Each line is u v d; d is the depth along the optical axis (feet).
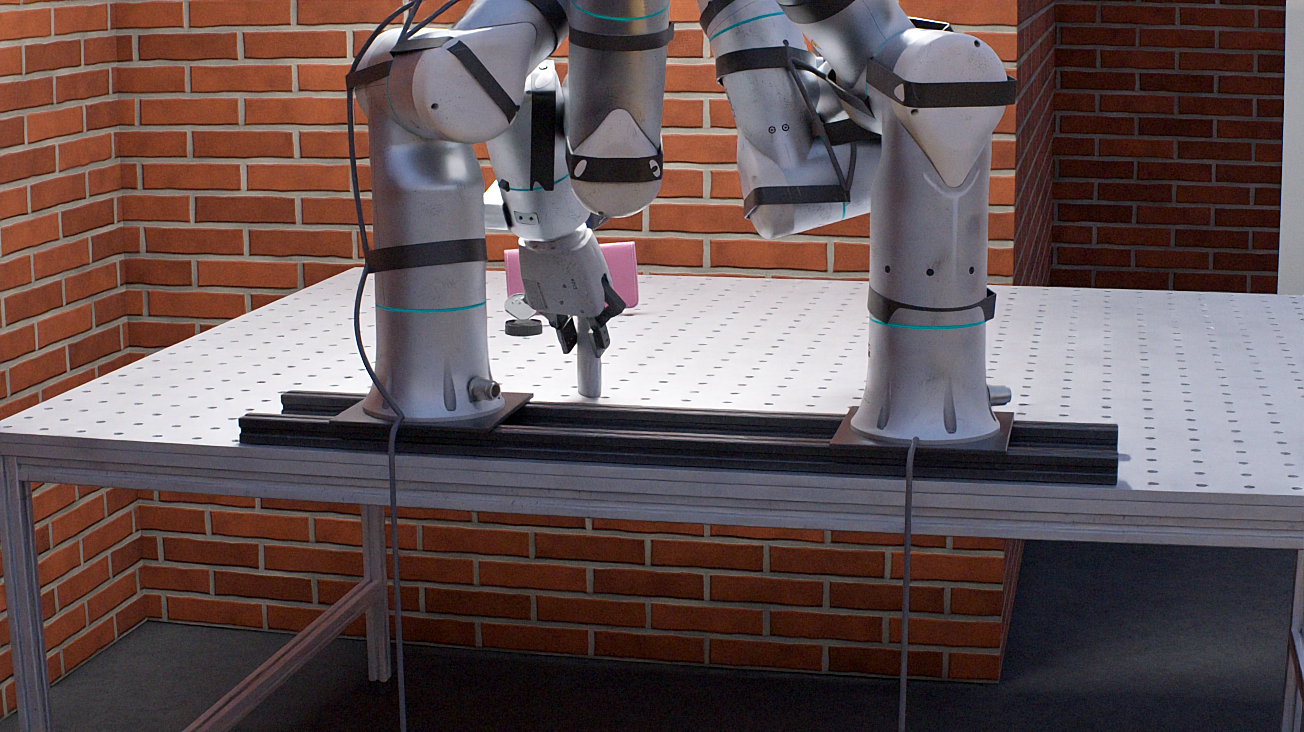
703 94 11.831
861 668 12.259
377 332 7.436
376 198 7.318
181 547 13.146
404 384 7.345
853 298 10.551
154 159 12.682
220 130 12.545
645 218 12.044
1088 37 18.359
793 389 8.379
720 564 12.336
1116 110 18.424
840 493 6.987
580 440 7.197
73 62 12.064
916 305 6.902
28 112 11.563
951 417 6.965
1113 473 6.812
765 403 8.132
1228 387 8.329
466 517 12.649
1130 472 6.982
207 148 12.586
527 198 7.647
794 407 8.050
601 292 7.959
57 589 12.089
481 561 12.681
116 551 12.857
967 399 6.977
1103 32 18.319
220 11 12.401
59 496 12.100
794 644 12.325
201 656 12.653
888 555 12.092
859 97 7.074
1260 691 11.822
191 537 13.115
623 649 12.579
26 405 11.680
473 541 12.668
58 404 8.152
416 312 7.296
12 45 11.335
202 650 12.766
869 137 7.467
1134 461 7.132
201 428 7.735
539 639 12.692
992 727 11.417
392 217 7.263
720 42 7.554
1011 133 11.476
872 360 7.075
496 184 7.868
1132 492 6.761
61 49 11.907
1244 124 18.179
